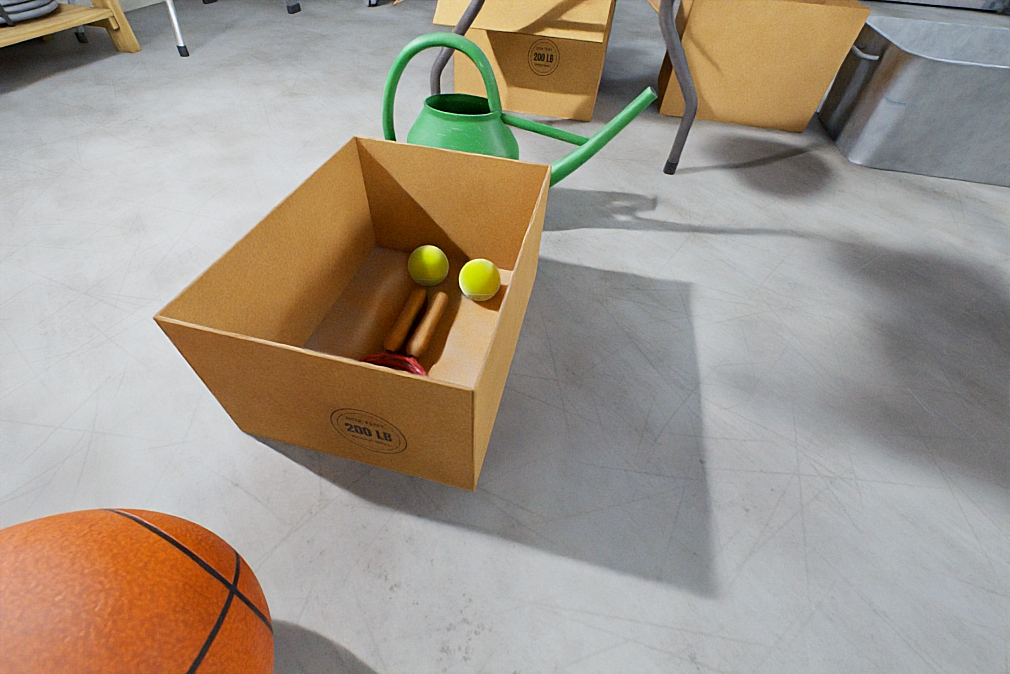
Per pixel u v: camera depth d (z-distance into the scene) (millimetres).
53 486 477
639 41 1781
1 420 527
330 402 415
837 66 1091
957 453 549
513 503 484
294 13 1856
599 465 519
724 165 1061
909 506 500
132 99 1186
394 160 649
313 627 400
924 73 918
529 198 641
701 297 730
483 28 966
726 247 830
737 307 717
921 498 507
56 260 728
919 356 659
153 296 680
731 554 457
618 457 527
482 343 636
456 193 665
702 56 1142
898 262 820
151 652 225
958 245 866
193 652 240
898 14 2349
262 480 490
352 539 452
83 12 1307
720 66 1148
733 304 721
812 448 546
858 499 503
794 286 759
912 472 529
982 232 902
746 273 779
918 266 813
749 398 594
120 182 900
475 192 655
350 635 397
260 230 485
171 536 282
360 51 1547
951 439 563
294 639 393
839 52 1071
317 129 1106
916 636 414
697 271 777
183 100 1195
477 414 375
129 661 217
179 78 1303
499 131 719
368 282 716
